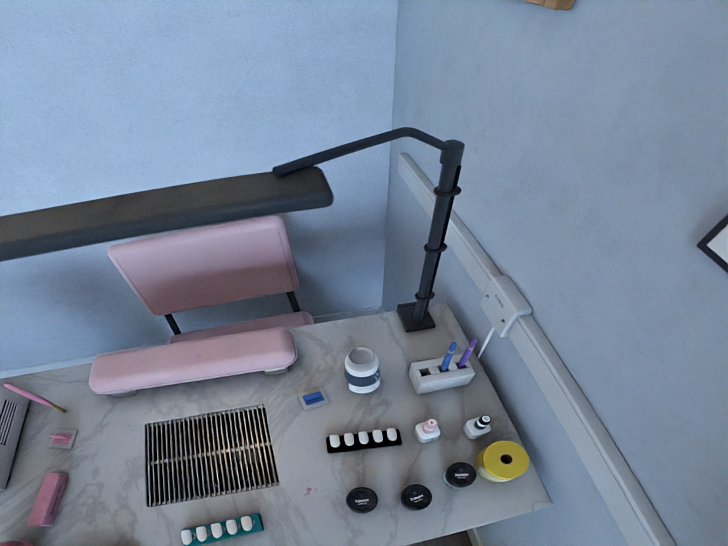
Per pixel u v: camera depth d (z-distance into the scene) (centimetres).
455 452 62.7
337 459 61.8
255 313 151.1
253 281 100.6
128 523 54.0
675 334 32.8
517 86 43.2
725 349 28.3
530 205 49.2
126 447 61.7
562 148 39.9
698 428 32.3
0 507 54.3
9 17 54.4
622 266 37.1
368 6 65.4
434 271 64.5
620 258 37.1
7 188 80.0
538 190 46.6
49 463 59.2
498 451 58.0
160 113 75.0
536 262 51.8
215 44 65.7
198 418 65.9
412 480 59.8
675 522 36.6
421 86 68.6
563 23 33.4
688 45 24.0
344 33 69.0
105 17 57.8
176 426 64.9
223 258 92.0
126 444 62.0
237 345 66.6
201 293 99.1
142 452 61.3
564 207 42.9
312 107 82.4
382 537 54.3
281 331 68.9
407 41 67.7
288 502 57.3
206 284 97.1
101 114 71.8
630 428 41.3
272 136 86.9
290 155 92.9
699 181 26.6
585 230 40.8
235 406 67.2
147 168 85.9
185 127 79.3
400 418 66.4
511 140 48.3
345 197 109.6
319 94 79.9
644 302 35.6
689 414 33.0
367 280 148.5
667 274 32.1
